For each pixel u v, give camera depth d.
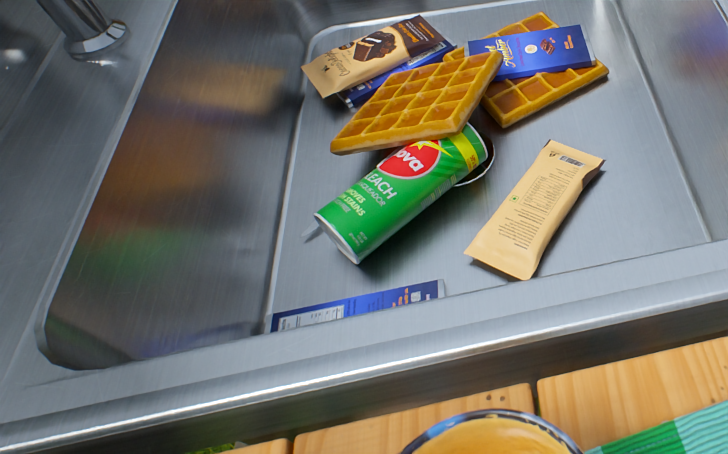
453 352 0.321
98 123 0.441
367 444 0.295
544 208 0.624
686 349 0.323
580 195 0.667
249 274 0.569
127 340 0.402
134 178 0.442
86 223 0.389
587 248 0.622
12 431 0.298
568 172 0.657
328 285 0.600
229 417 0.314
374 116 0.699
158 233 0.455
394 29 0.817
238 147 0.599
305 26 0.840
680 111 0.670
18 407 0.307
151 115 0.476
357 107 0.766
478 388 0.471
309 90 0.789
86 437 0.298
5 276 0.358
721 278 0.346
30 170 0.413
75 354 0.352
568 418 0.301
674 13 0.642
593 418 0.301
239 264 0.556
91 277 0.383
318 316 0.567
